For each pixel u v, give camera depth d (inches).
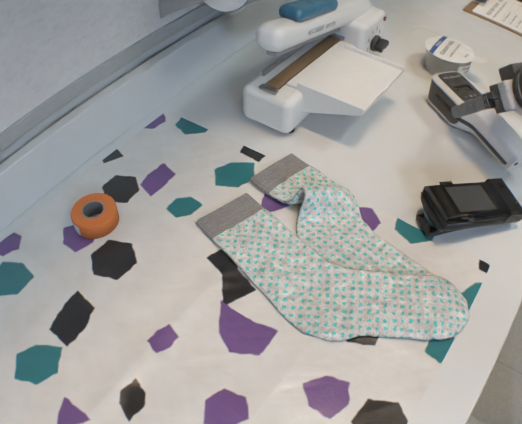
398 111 33.30
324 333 22.47
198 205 27.80
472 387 20.90
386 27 40.95
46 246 25.95
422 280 23.91
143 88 31.42
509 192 26.77
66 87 27.62
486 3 45.52
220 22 34.67
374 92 29.86
